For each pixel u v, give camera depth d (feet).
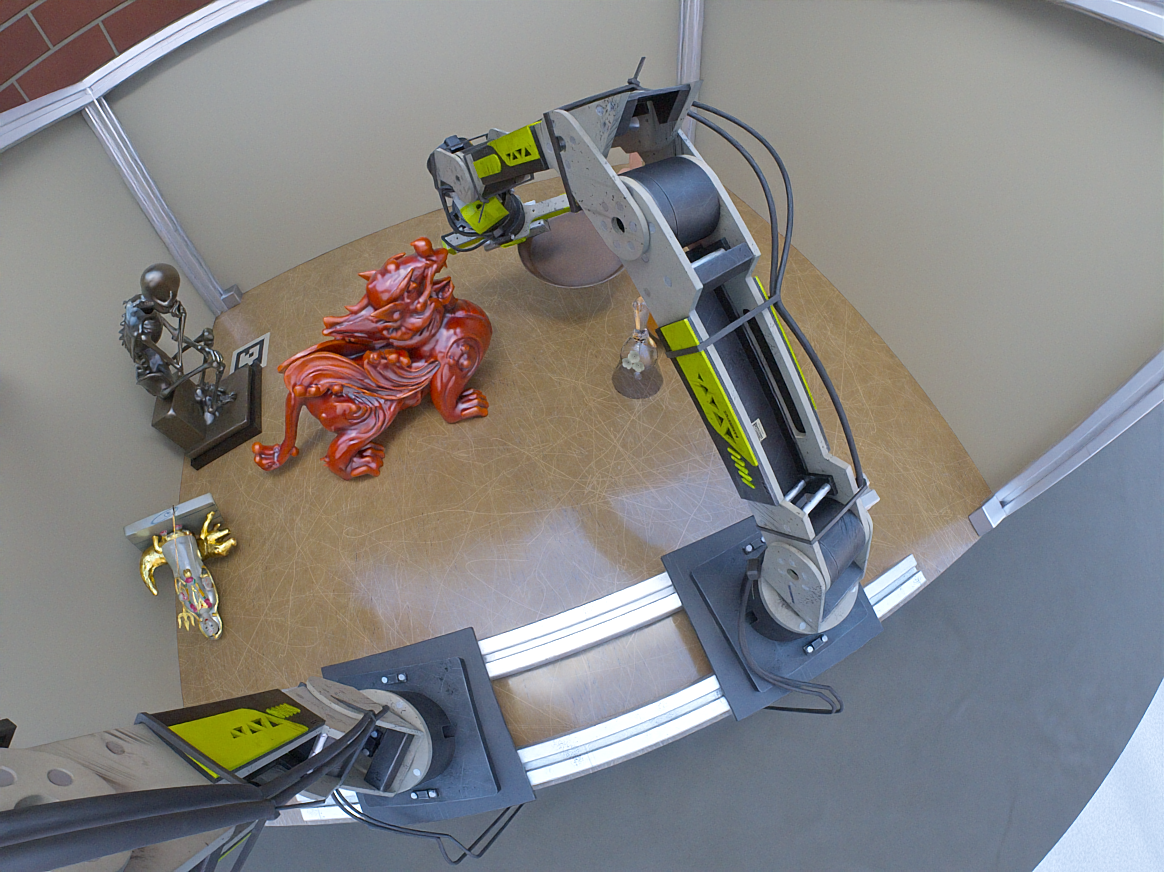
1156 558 3.233
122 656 0.999
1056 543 3.764
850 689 3.386
